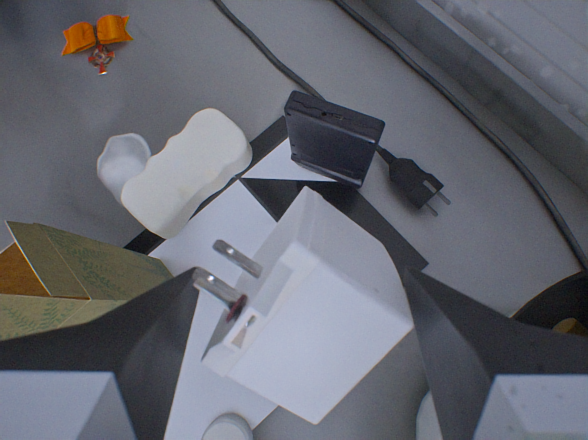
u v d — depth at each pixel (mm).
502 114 414
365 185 415
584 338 82
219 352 114
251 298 105
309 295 109
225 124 400
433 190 372
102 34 472
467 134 422
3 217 431
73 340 83
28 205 433
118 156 440
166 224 379
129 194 387
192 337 385
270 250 134
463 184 409
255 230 407
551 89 381
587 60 332
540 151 407
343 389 120
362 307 109
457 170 413
